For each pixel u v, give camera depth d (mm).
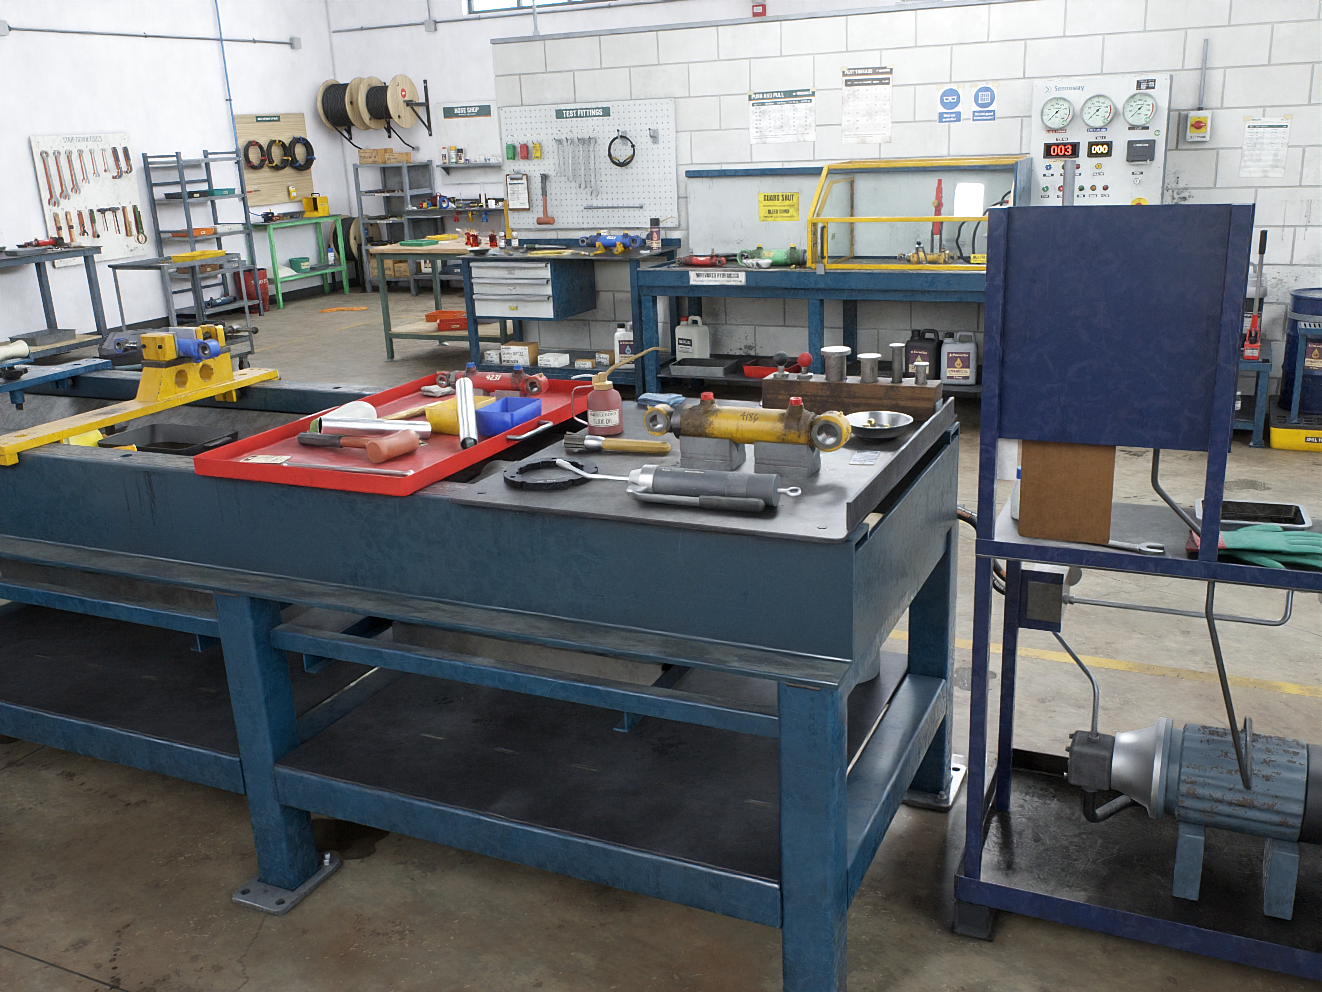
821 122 7144
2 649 3370
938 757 3020
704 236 7579
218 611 2613
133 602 2835
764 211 7366
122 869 2924
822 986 2213
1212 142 6312
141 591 3170
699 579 2175
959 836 2899
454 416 2814
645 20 11653
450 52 12646
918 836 2907
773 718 2156
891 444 2555
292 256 12988
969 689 3626
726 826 2367
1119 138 6186
